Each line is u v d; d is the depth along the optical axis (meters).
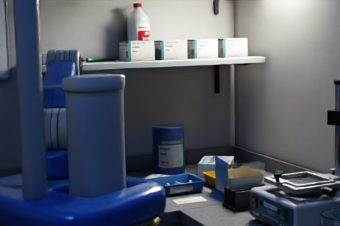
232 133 2.635
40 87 1.211
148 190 1.305
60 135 1.371
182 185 2.058
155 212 1.303
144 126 2.462
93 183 1.277
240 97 2.572
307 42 2.114
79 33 2.314
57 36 2.281
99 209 1.178
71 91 1.264
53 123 1.375
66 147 1.385
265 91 2.387
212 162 2.326
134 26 2.306
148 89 2.453
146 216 1.277
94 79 1.252
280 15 2.256
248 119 2.523
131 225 1.242
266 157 2.388
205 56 2.307
